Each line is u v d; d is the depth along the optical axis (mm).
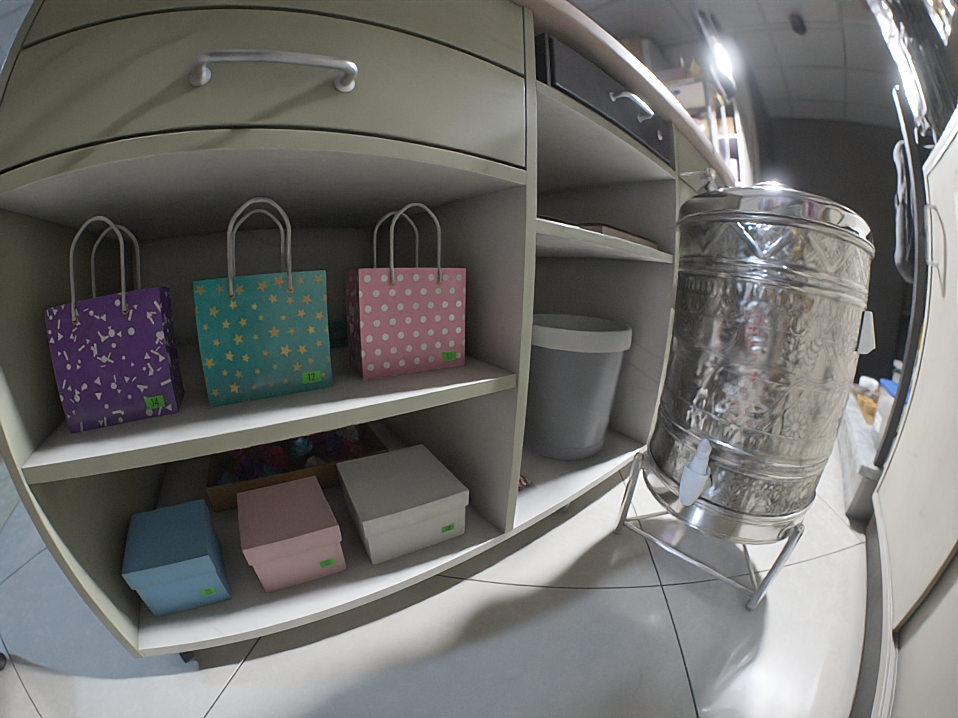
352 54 213
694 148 643
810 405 270
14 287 117
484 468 522
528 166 358
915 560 128
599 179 706
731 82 916
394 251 677
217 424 256
